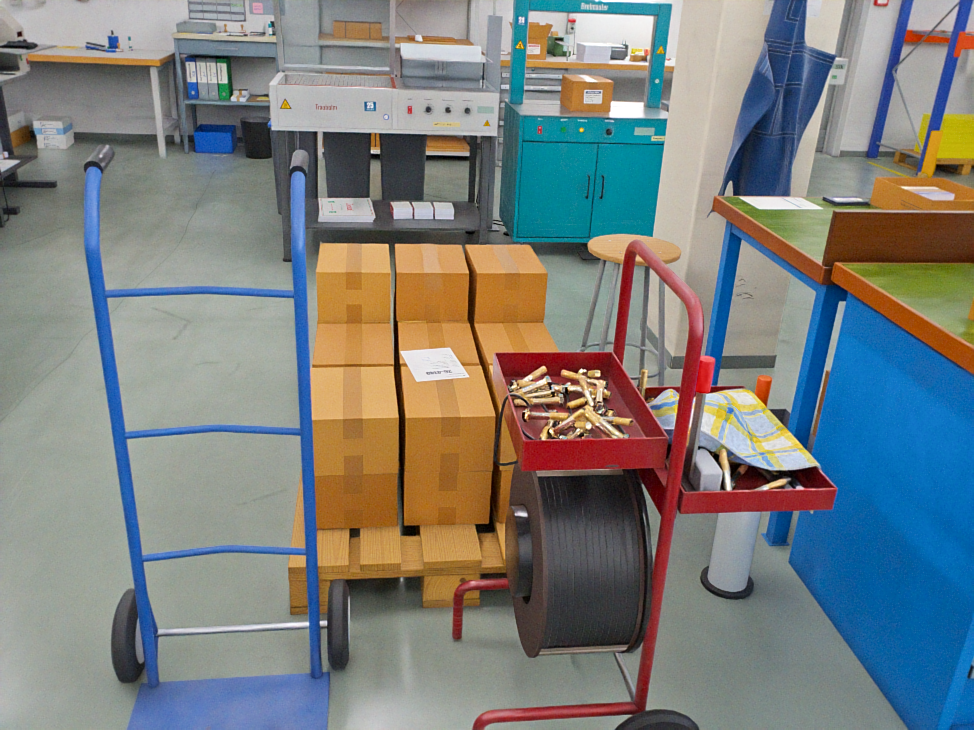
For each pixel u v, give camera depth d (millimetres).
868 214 2135
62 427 3014
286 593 2272
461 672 2044
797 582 2411
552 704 1967
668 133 3704
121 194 5966
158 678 1949
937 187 2855
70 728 1853
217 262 4729
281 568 2364
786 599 2342
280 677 1994
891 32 8139
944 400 1812
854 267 2120
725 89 3251
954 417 1782
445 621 2200
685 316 3608
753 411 1851
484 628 2183
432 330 2724
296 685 1974
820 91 3296
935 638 1852
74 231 5127
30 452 2856
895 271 2104
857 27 8090
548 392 1742
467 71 4996
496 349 2609
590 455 1515
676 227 3616
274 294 1619
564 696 1990
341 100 4465
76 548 2407
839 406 2211
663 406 1750
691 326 1425
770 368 3751
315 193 5662
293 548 1861
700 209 3428
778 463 1653
